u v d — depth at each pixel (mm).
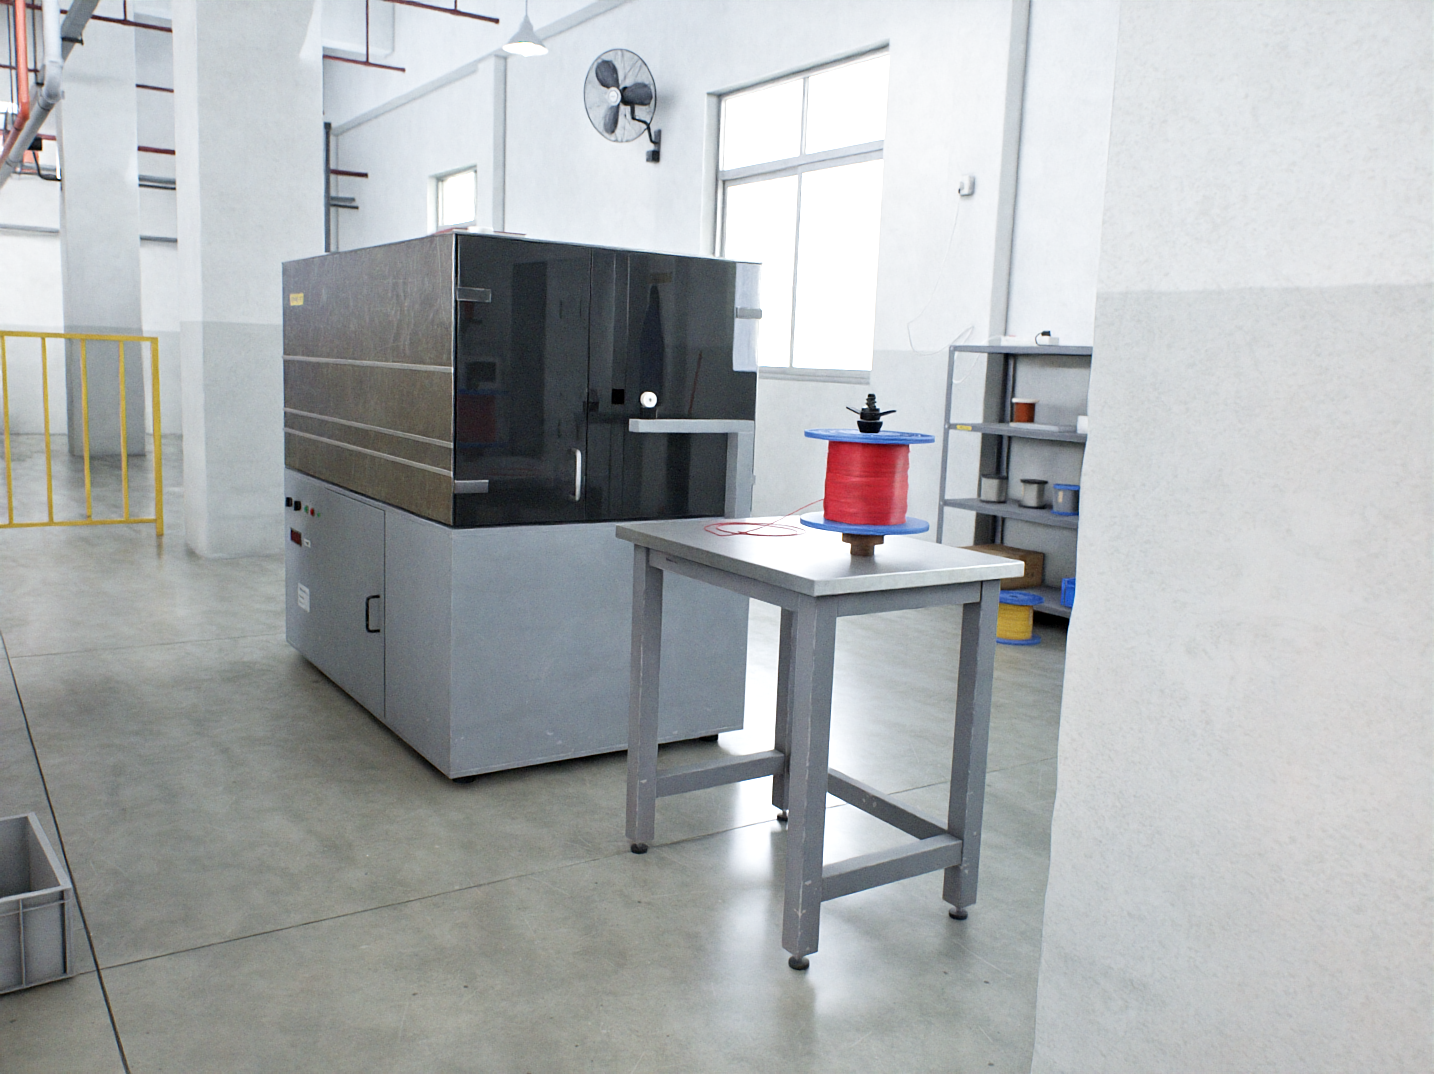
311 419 3882
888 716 3809
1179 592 1358
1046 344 5204
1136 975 1431
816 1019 2027
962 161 5804
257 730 3424
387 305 3210
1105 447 1434
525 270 3918
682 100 8074
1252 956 1303
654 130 8393
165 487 8969
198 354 5985
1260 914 1293
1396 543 1155
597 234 9158
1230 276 1287
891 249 6426
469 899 2420
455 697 2961
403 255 3088
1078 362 5428
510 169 10417
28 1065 1813
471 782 3076
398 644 3265
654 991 2096
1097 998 1482
